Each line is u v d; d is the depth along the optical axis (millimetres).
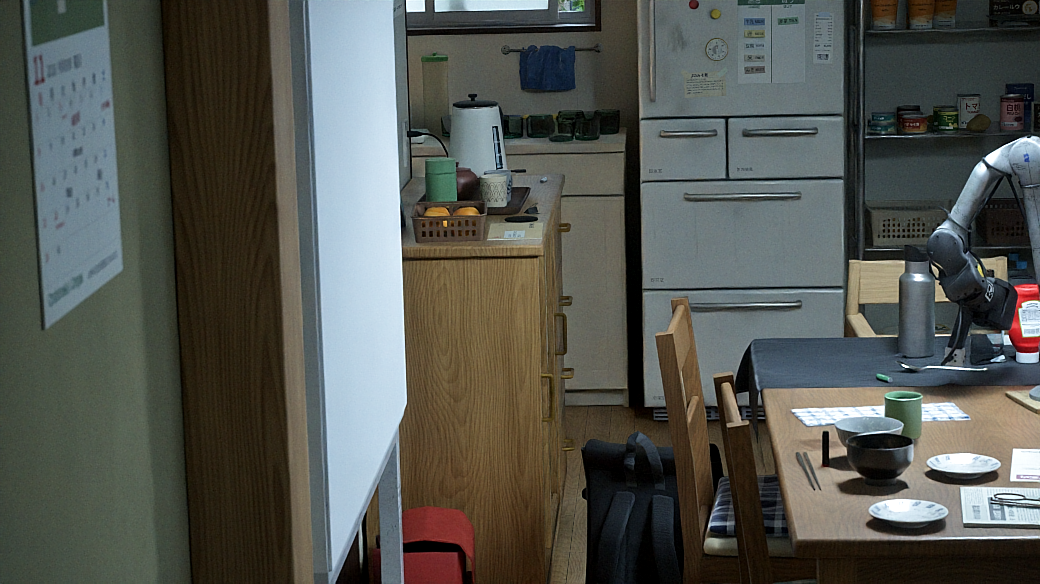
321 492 3212
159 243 2519
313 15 3138
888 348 4706
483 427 4994
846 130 7528
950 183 7538
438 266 4937
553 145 7137
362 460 3597
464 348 4965
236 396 2615
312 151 3133
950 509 3510
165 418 2536
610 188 7161
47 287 2044
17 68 1971
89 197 2199
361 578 5043
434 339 4966
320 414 3192
